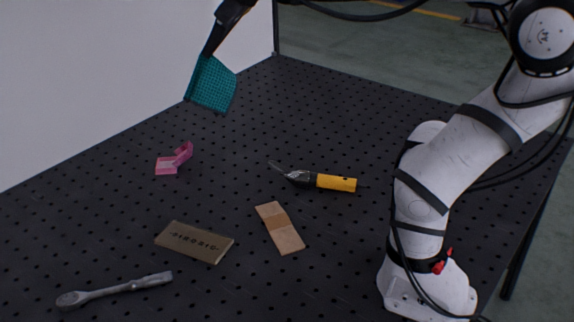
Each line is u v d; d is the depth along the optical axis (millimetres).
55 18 1381
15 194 1424
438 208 813
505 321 1970
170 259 1195
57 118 1494
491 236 1235
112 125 1667
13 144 1412
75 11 1421
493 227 1262
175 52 1776
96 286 1130
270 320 1041
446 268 1020
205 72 1032
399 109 1790
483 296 1080
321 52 4332
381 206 1341
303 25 4924
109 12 1509
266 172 1485
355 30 4771
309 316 1047
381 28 4800
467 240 1225
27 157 1461
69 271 1170
